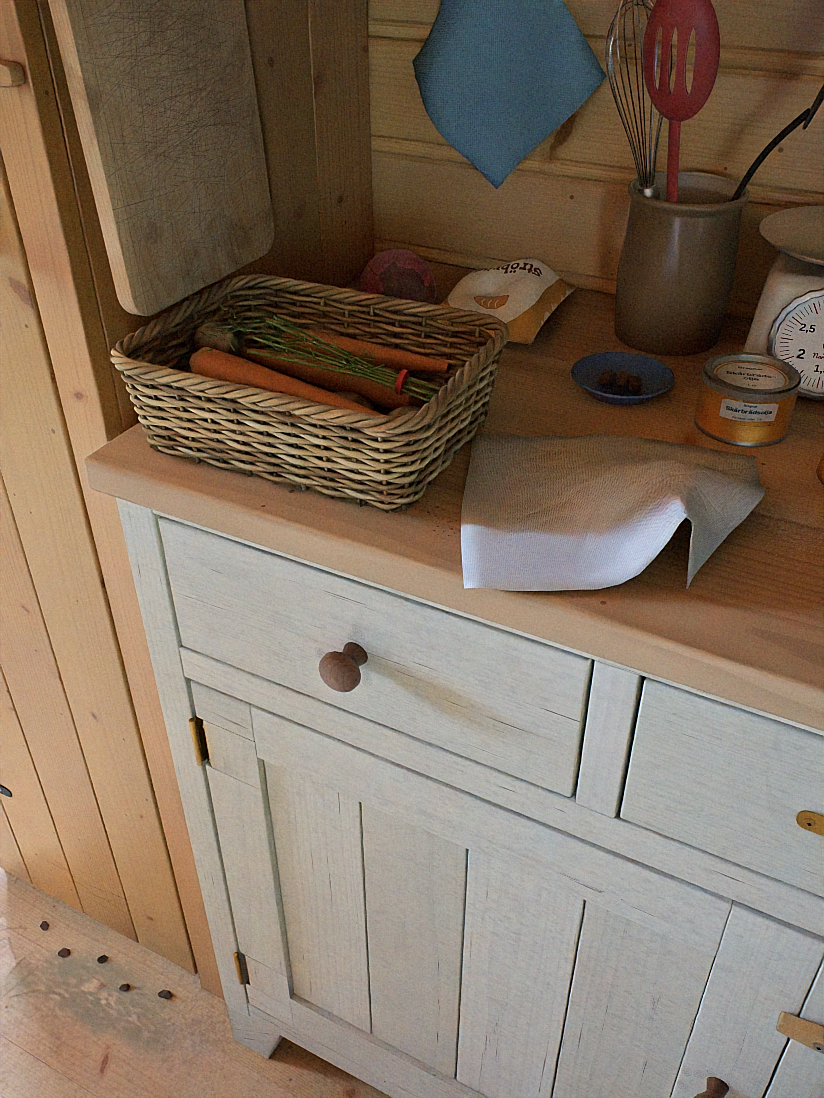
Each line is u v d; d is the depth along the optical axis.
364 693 0.770
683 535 0.672
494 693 0.699
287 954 1.091
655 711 0.636
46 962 1.376
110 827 1.207
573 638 0.616
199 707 0.896
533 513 0.685
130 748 1.076
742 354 0.791
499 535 0.668
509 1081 1.003
